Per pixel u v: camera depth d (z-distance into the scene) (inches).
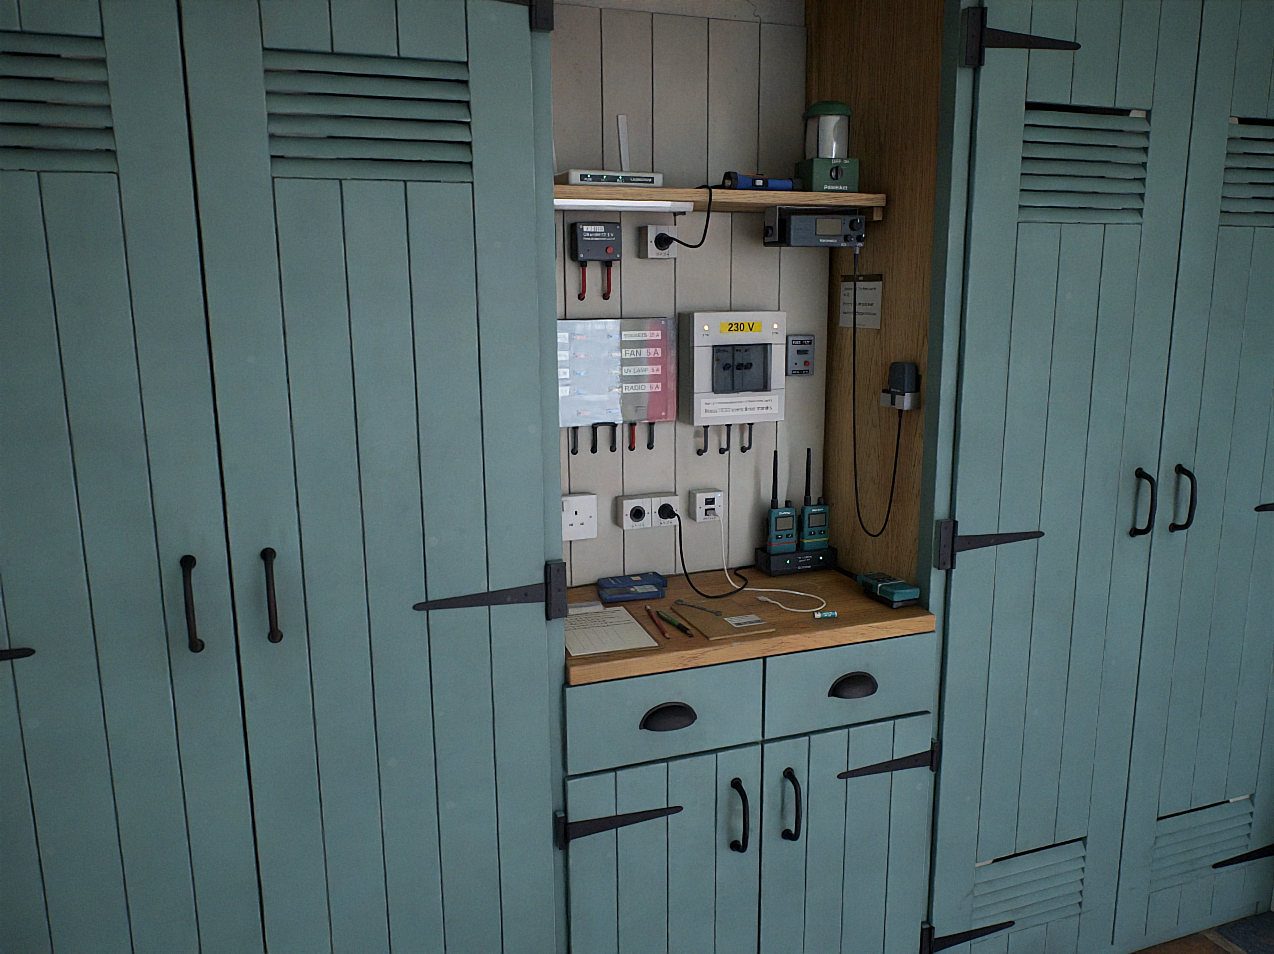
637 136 77.19
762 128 80.71
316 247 51.59
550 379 58.00
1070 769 77.73
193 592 52.57
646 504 76.26
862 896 72.66
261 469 52.64
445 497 56.37
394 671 57.18
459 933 61.68
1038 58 64.87
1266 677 83.94
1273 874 90.25
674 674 63.69
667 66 77.04
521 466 57.63
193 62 48.13
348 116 69.18
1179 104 69.64
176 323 49.96
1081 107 90.60
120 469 50.24
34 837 52.02
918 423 71.27
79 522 50.09
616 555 78.09
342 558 54.97
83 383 48.96
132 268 48.83
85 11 46.23
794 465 82.30
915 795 72.66
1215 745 83.21
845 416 80.46
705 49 77.86
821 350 81.22
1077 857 80.37
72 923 53.46
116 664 51.85
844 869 71.63
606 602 73.07
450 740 59.15
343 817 57.70
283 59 49.61
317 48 49.92
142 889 54.41
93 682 51.64
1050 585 73.56
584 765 62.61
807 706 67.80
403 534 55.91
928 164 68.00
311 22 49.61
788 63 80.48
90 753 52.22
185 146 48.68
